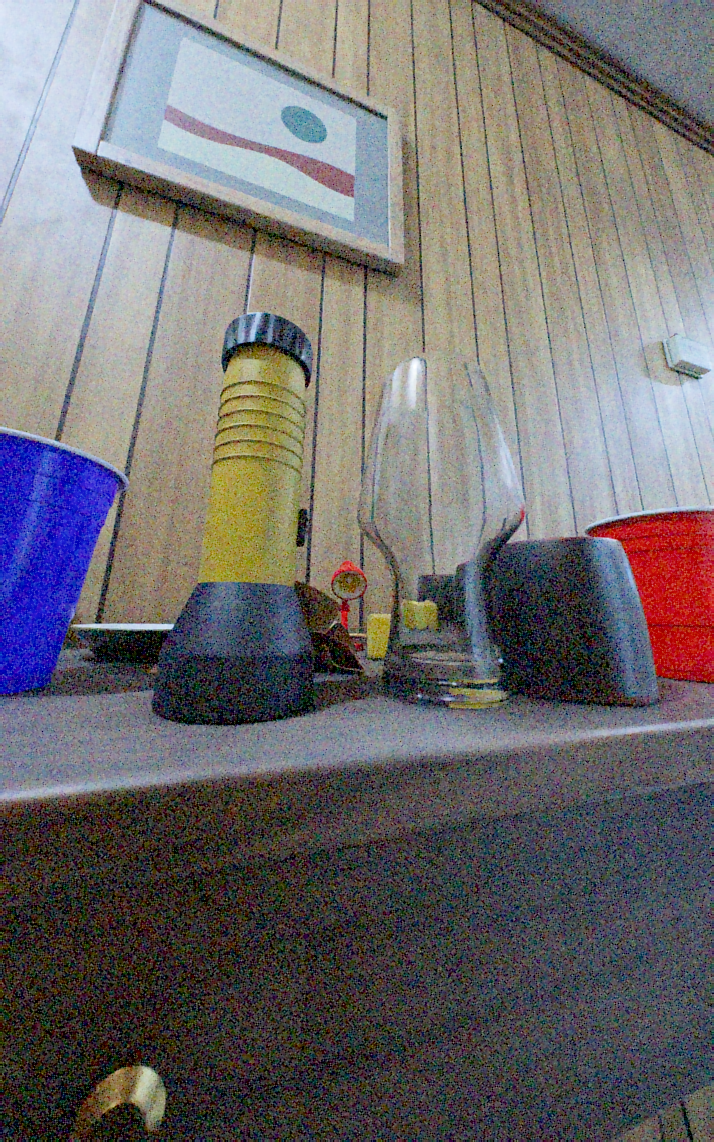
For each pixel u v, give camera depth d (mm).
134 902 92
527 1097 110
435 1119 102
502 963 117
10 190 461
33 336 429
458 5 959
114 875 76
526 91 969
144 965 90
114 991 87
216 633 131
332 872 108
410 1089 101
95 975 87
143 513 423
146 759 92
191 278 515
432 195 735
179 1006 90
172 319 491
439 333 649
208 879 98
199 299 511
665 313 931
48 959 85
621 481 717
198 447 461
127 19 553
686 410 855
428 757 104
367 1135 96
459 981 112
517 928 121
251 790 87
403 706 153
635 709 158
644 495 730
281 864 104
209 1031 91
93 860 75
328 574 478
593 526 295
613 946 131
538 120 953
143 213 514
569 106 1032
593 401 748
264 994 96
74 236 474
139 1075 83
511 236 791
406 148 744
